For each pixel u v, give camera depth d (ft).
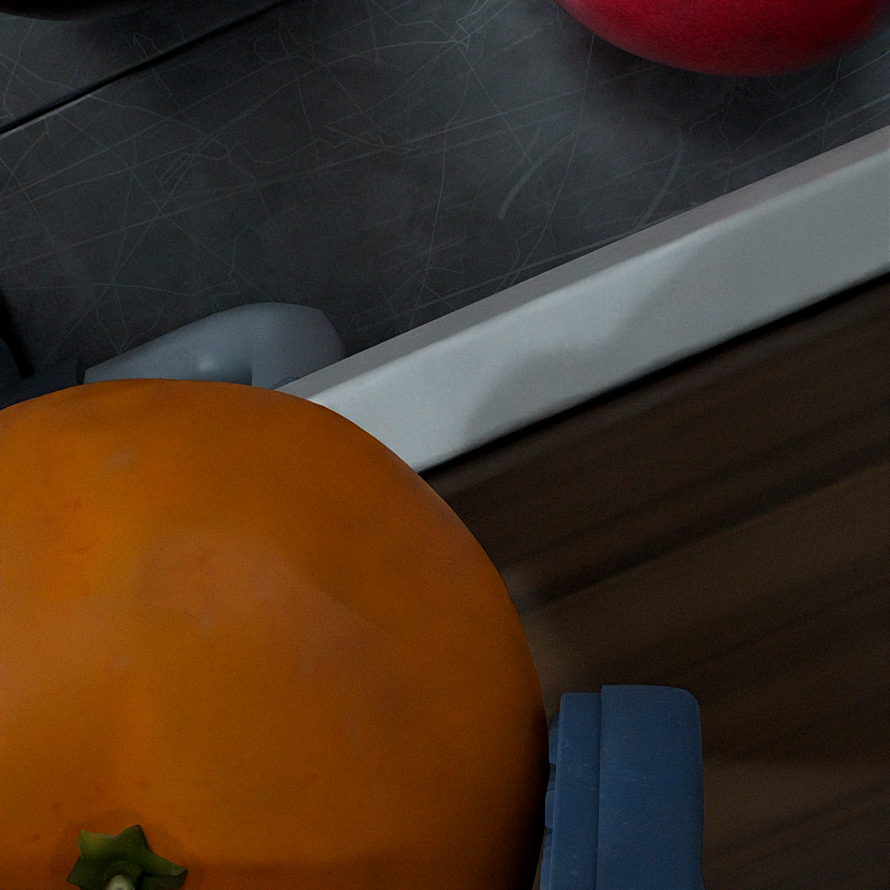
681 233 0.811
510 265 1.315
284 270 1.322
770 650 0.808
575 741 0.529
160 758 0.492
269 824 0.501
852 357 0.791
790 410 0.794
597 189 1.305
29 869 0.502
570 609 0.809
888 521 0.799
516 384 0.801
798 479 0.798
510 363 0.800
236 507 0.503
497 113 1.302
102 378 1.162
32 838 0.499
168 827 0.501
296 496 0.513
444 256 1.316
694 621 0.808
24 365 1.338
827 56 1.115
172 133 1.313
